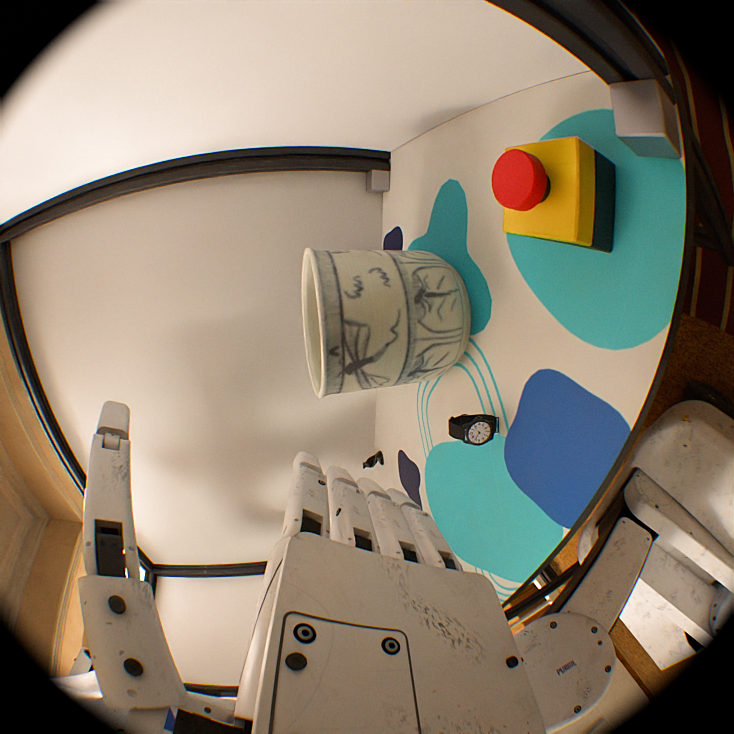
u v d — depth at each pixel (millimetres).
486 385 316
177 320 507
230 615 684
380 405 696
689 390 394
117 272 425
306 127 325
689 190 78
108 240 393
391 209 500
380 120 304
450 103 231
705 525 204
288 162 421
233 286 519
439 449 435
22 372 365
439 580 76
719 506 186
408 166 409
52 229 324
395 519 119
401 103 246
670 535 252
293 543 68
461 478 378
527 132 184
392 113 278
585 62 66
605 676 97
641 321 134
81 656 97
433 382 437
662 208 98
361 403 713
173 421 585
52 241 334
